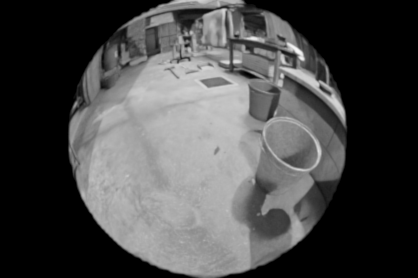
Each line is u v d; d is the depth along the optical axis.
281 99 0.625
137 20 2.222
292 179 0.353
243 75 1.629
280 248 0.269
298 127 0.468
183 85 1.397
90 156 0.675
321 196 0.398
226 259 0.295
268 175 0.425
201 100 1.107
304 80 0.407
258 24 4.498
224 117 0.916
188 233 0.398
